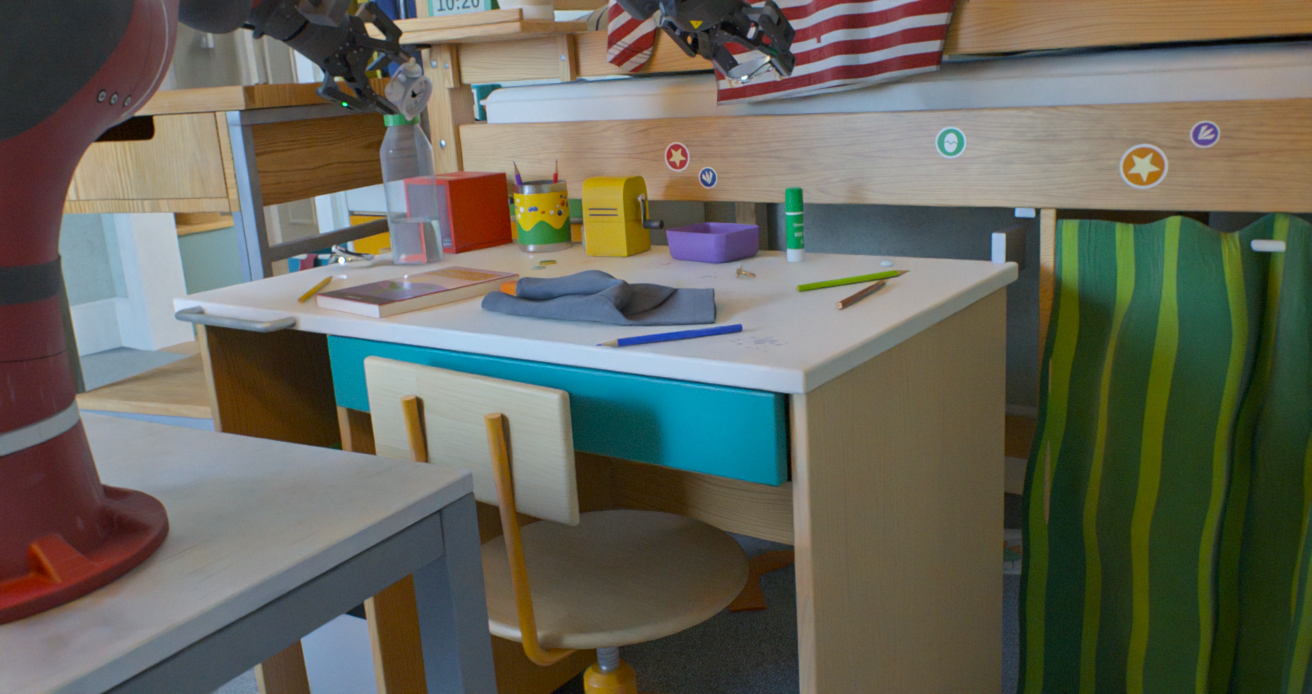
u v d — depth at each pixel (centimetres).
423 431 111.7
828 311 113.5
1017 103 135.3
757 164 153.8
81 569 62.8
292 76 637.1
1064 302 134.0
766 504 159.1
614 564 126.5
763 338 104.2
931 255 248.1
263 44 645.1
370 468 79.9
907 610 117.9
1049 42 128.3
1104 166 127.9
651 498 171.3
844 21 138.4
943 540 124.4
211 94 167.3
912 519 116.6
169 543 68.7
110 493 73.7
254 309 134.8
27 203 59.4
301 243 179.9
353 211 288.0
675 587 119.6
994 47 132.0
